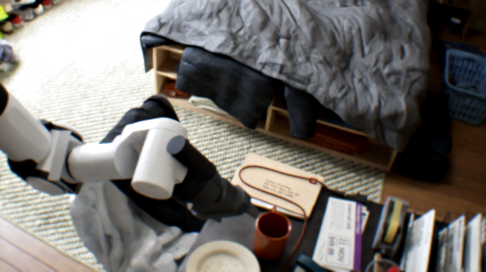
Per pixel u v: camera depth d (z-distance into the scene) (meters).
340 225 1.072
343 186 2.149
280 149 2.367
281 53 2.178
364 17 2.271
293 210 1.100
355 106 2.031
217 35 2.303
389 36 2.223
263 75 2.206
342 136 2.312
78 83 2.757
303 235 1.054
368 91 2.066
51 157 0.786
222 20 2.331
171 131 0.706
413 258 0.942
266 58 2.195
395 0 2.635
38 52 3.031
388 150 2.329
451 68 3.063
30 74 2.785
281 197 1.131
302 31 2.227
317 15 2.353
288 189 1.161
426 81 2.049
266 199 1.129
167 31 2.403
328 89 2.076
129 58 3.032
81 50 3.083
